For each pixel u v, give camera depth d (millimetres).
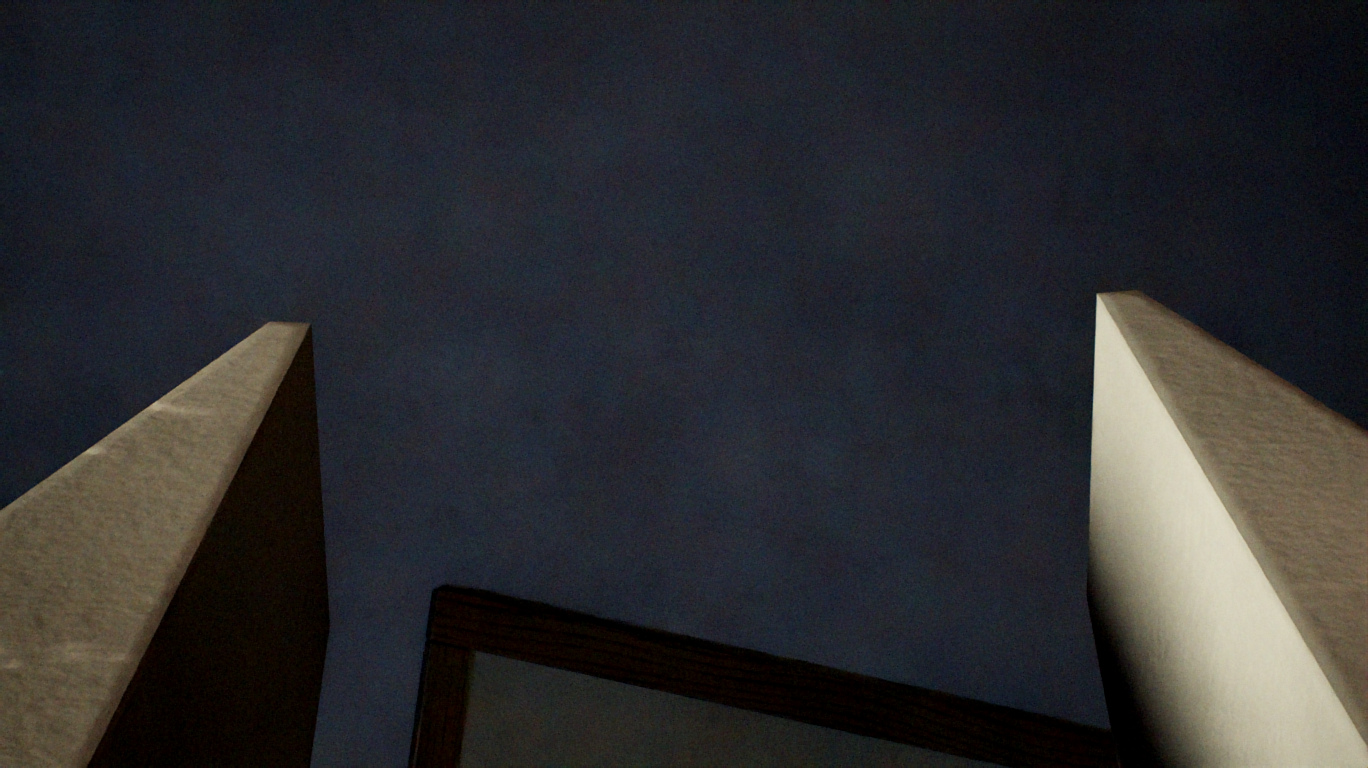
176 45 1984
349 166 2007
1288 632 112
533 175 2033
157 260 1980
